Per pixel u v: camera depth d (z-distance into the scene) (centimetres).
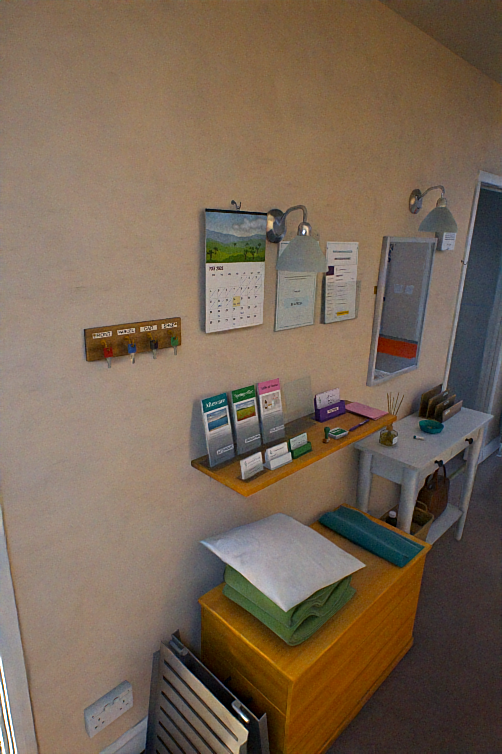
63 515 120.5
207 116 122.7
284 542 146.5
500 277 338.8
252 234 140.7
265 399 159.8
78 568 127.7
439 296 251.5
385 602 173.0
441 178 221.6
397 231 204.6
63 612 127.7
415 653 204.5
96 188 106.5
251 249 141.9
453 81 208.1
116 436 126.3
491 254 364.5
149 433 134.0
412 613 200.1
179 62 113.5
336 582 151.1
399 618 188.9
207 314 135.6
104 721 143.9
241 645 149.0
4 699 121.1
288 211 144.0
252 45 127.4
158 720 156.5
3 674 118.0
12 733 124.6
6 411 104.1
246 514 175.8
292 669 135.3
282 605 127.0
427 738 170.1
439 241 229.5
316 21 141.8
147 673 157.7
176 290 128.9
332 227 171.4
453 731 172.8
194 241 129.2
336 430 171.2
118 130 106.9
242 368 155.2
